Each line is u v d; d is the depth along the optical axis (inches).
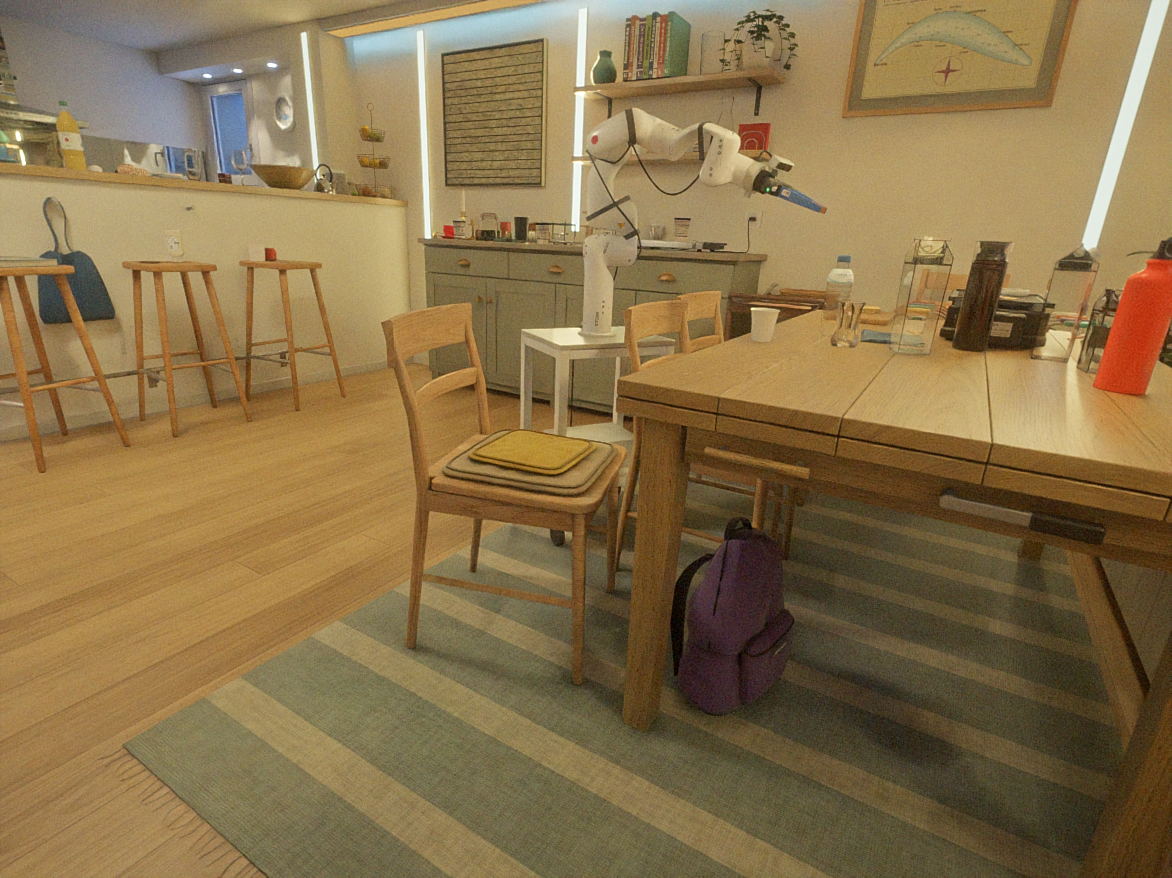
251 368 144.30
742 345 56.17
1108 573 73.83
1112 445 30.66
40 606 63.11
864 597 70.90
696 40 121.98
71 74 180.74
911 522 91.08
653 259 120.48
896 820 43.30
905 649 61.95
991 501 32.18
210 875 37.86
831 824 42.79
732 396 37.21
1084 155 96.59
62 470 96.95
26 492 88.76
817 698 54.69
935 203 108.32
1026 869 40.23
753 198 123.99
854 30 108.03
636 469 69.16
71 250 109.77
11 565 70.22
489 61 146.04
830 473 36.19
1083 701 55.74
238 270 137.16
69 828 40.39
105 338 118.34
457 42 150.64
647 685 48.60
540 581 71.30
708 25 120.14
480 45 147.53
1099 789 46.55
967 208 106.11
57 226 108.79
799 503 94.77
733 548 49.65
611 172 73.78
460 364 154.54
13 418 109.00
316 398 143.63
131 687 52.75
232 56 178.59
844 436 34.44
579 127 139.47
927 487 33.63
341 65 166.13
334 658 57.11
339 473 100.49
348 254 160.34
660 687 50.84
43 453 103.51
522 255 136.00
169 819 41.28
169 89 202.42
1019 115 99.42
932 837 42.16
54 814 41.28
